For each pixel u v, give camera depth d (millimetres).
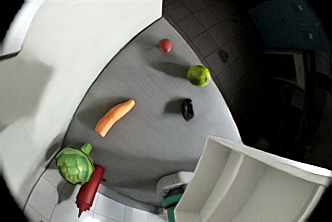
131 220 280
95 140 242
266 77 1140
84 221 128
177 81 206
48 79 58
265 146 1561
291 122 1258
